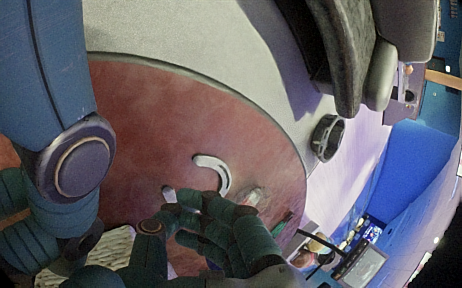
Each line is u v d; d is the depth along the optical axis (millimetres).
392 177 6414
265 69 1016
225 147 330
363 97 885
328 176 1942
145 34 694
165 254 138
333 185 2190
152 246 137
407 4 515
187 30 768
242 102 323
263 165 395
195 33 788
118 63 219
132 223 281
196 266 406
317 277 6064
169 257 347
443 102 2943
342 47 689
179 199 215
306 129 1367
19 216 168
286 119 1208
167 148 279
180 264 373
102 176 54
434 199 2485
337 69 790
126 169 256
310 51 1115
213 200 201
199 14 773
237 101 317
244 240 130
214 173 335
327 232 3453
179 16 736
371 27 768
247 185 389
